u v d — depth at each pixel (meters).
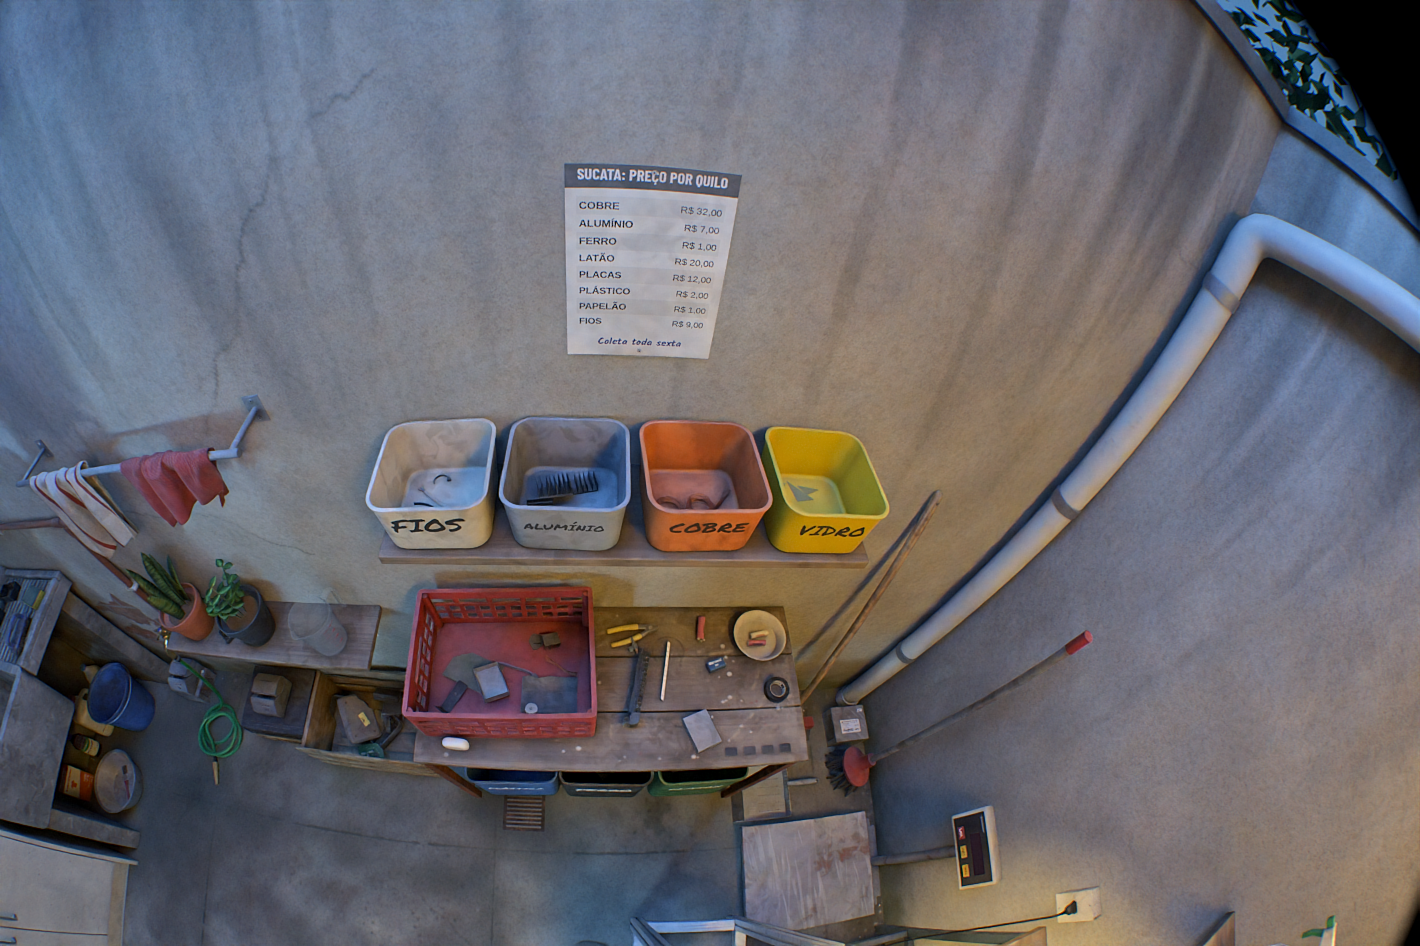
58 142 0.267
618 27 0.318
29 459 0.757
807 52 0.316
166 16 0.202
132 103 0.278
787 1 0.270
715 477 0.847
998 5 0.188
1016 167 0.354
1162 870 0.423
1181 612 0.512
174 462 0.666
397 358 0.678
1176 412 0.497
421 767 1.568
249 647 1.243
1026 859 0.832
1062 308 0.500
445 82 0.364
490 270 0.569
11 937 0.634
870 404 0.727
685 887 1.532
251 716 1.656
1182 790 0.437
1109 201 0.329
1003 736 1.025
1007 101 0.287
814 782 1.667
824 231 0.498
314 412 0.755
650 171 0.456
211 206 0.435
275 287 0.555
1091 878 0.606
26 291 0.431
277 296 0.568
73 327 0.522
